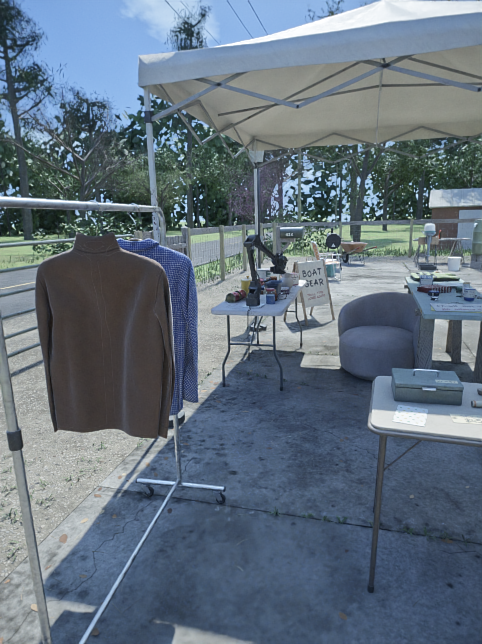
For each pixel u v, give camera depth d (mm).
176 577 1850
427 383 1739
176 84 3258
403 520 2160
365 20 3066
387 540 2029
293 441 2954
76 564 1935
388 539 2036
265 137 5409
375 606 1688
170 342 1484
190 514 2246
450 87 4288
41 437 3107
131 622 1647
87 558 1968
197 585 1807
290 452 2816
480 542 2002
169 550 2003
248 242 3536
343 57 2420
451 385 1713
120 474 2620
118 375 1598
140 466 2700
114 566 1918
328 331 5789
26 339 5795
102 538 2091
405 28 2320
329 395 3703
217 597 1747
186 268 1731
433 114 4695
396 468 2606
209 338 5606
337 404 3520
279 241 9257
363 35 2377
